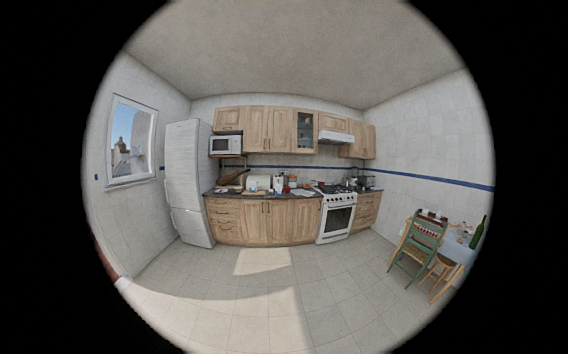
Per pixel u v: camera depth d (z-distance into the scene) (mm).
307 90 1536
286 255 1243
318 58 829
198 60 629
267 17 346
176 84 840
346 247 1307
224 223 1146
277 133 1405
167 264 566
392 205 1288
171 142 864
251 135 1357
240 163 1693
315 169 1892
